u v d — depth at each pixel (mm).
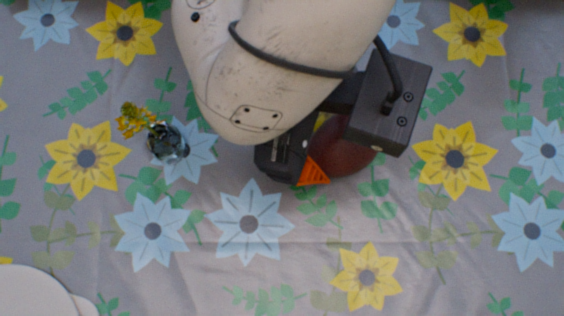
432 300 571
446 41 642
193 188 597
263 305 568
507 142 613
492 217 592
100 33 640
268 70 332
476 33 645
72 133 611
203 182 599
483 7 653
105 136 610
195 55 380
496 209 594
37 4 649
